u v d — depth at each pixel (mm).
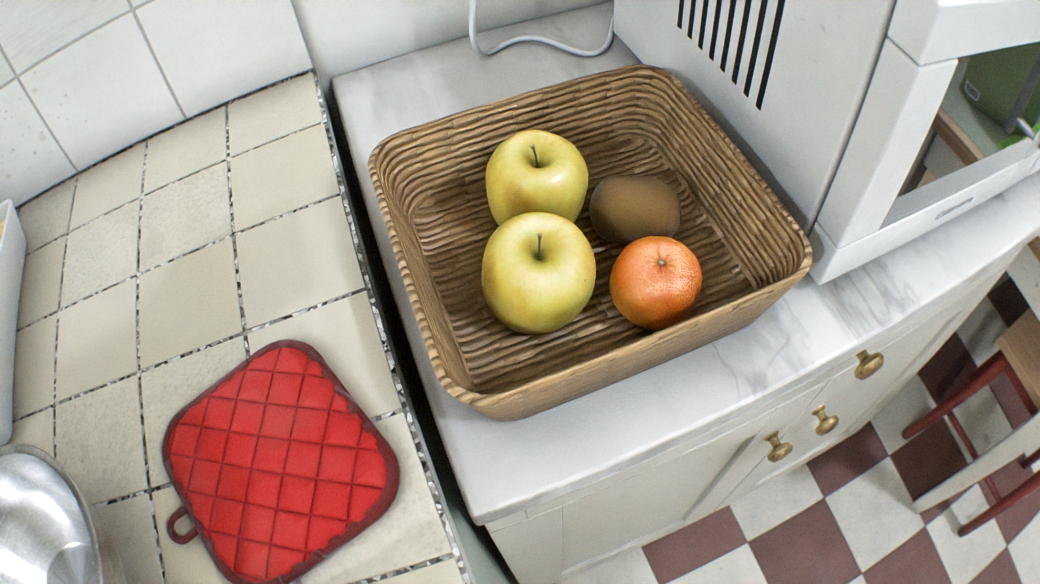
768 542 1124
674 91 475
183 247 486
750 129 445
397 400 397
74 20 434
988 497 1079
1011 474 1095
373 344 422
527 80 596
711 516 1172
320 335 428
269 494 352
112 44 475
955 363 1288
